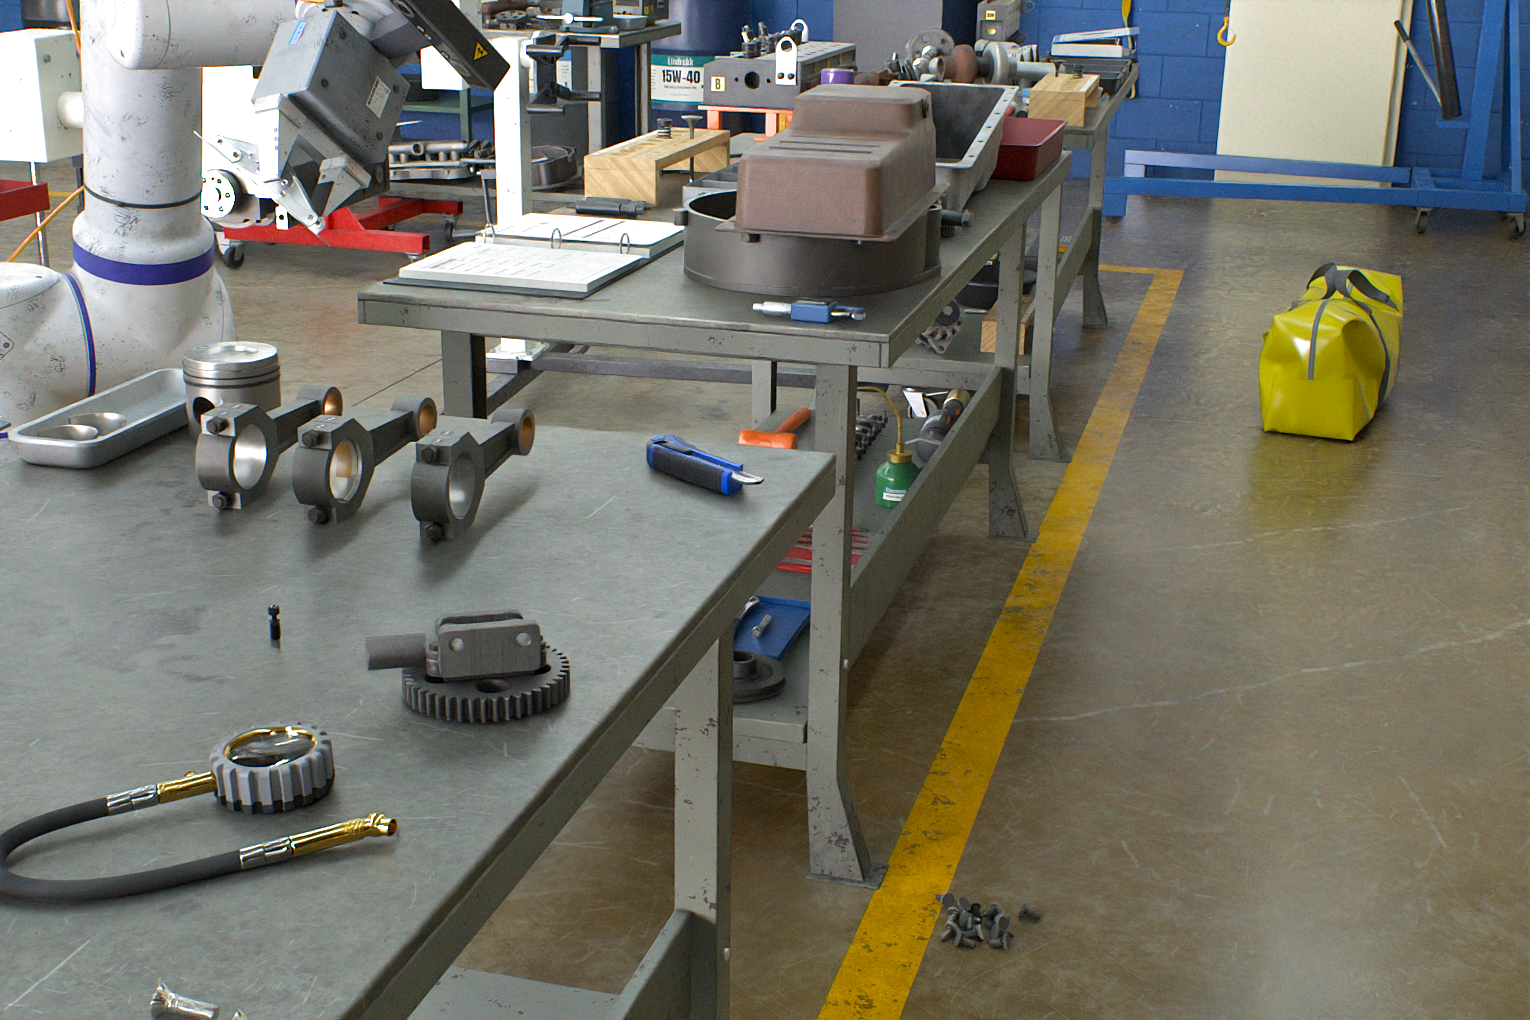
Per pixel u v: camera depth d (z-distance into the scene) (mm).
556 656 1332
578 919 2632
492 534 1629
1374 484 4641
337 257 7091
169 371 2021
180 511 1670
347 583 1510
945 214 3023
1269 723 3299
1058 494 4512
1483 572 4056
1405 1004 2476
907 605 3800
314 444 1619
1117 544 4179
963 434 3662
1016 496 4178
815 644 2647
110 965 980
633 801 2970
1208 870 2801
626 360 5121
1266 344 5064
